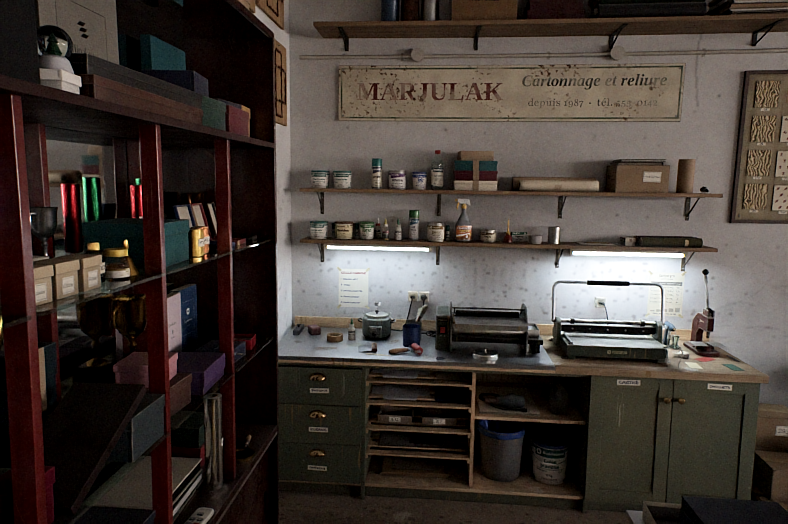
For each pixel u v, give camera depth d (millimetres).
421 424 3470
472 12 3414
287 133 3762
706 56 3566
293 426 3381
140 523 1355
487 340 3401
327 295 3947
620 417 3224
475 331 3456
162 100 1364
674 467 3226
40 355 1288
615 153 3678
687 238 3532
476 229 3809
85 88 1099
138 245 1439
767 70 3528
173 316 1996
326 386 3334
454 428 3400
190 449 1999
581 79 3622
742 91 3573
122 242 1439
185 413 2112
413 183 3674
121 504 1592
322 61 3755
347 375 3315
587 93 3629
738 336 3758
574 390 3557
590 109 3639
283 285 3753
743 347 3764
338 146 3815
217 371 1787
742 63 3555
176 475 1746
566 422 3295
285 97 3594
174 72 1649
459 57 3662
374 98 3739
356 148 3807
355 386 3320
